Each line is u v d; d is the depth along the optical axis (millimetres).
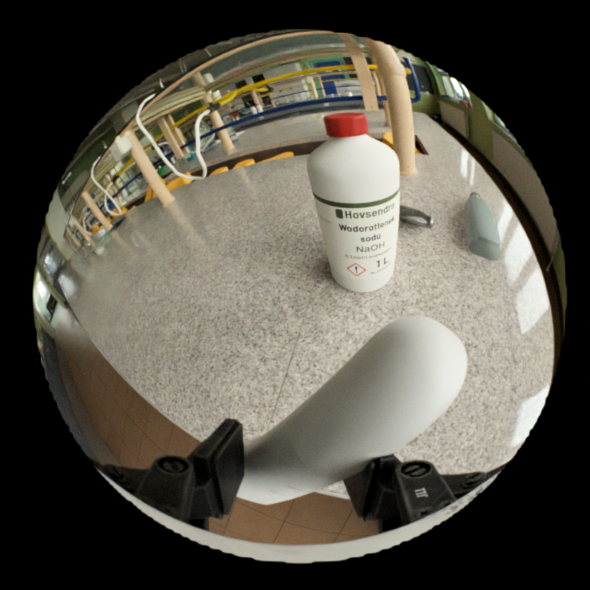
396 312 259
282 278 339
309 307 297
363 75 377
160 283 435
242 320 314
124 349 354
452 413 170
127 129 417
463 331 216
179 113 4902
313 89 2039
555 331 601
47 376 663
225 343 299
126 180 7539
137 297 439
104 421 1174
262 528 614
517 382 147
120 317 421
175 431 1063
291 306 306
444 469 134
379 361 51
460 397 176
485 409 154
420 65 1864
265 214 460
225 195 597
